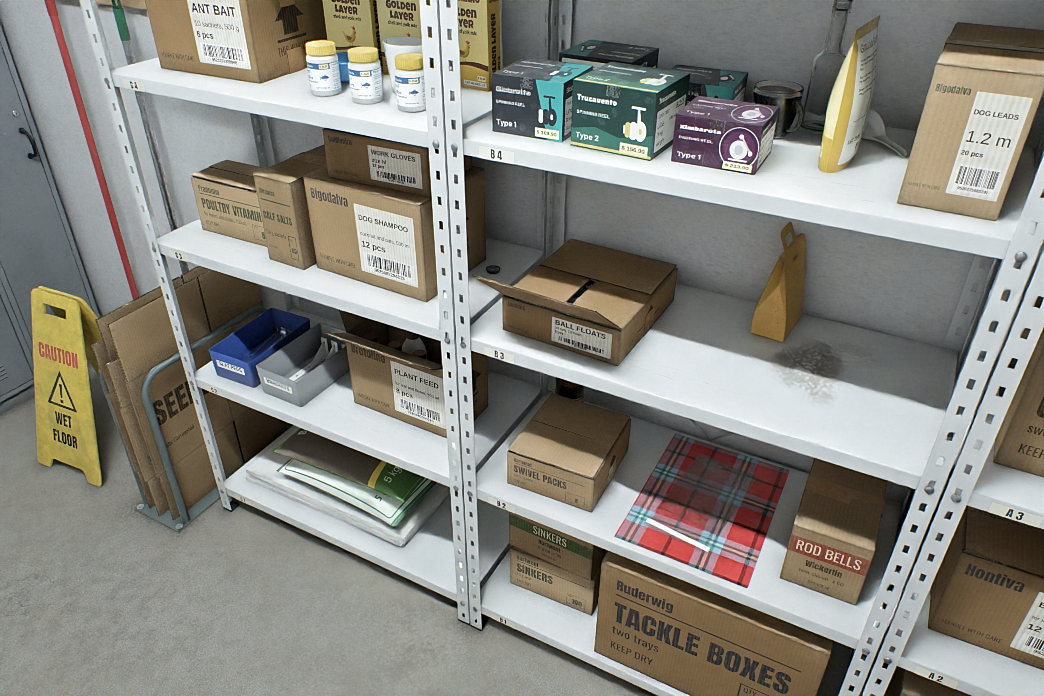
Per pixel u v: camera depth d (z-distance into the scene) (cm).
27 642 208.6
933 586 157.1
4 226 272.6
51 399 255.7
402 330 212.2
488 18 154.9
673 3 152.9
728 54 152.5
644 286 160.8
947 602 146.2
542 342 159.4
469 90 163.2
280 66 171.0
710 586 161.7
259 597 220.9
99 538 239.3
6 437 279.2
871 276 160.0
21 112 267.5
